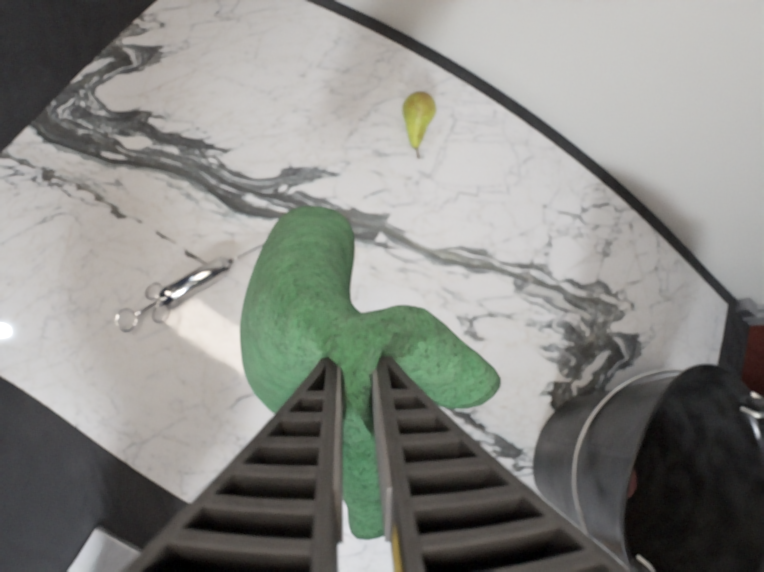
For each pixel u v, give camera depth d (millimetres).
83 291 495
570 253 688
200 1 619
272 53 629
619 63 519
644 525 486
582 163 741
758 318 772
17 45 530
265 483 61
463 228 645
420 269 616
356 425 93
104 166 531
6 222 479
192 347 523
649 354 698
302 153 608
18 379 448
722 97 467
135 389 492
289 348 119
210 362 525
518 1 519
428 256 623
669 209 729
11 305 462
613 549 370
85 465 453
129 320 507
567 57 569
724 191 595
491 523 58
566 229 695
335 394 85
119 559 429
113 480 460
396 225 620
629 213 747
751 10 386
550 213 693
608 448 413
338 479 62
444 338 120
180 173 559
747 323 811
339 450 70
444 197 648
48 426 450
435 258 625
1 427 435
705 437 477
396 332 99
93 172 525
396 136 649
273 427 73
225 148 582
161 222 541
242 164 583
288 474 61
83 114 534
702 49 432
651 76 504
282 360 129
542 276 664
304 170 603
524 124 719
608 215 729
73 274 495
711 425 467
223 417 516
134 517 457
